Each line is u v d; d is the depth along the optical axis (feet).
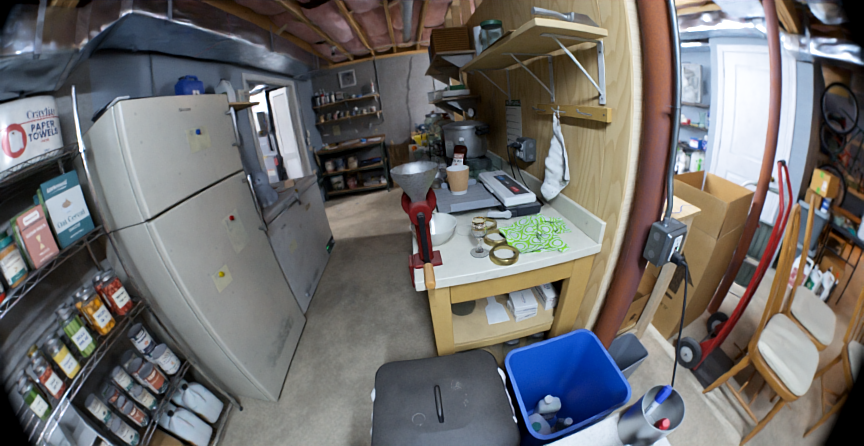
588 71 1.906
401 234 9.162
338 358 4.398
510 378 1.990
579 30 1.404
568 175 2.493
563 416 2.549
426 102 14.031
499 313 3.106
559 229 2.555
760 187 1.920
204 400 2.343
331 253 8.414
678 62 0.967
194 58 4.040
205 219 2.728
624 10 1.196
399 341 4.763
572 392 2.437
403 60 12.950
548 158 2.628
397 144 14.807
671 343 3.054
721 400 1.480
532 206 2.894
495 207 3.331
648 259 1.543
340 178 13.827
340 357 4.423
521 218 2.793
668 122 1.243
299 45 8.161
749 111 3.248
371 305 5.864
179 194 2.252
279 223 5.122
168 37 2.466
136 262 1.917
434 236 2.418
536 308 2.853
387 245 8.538
